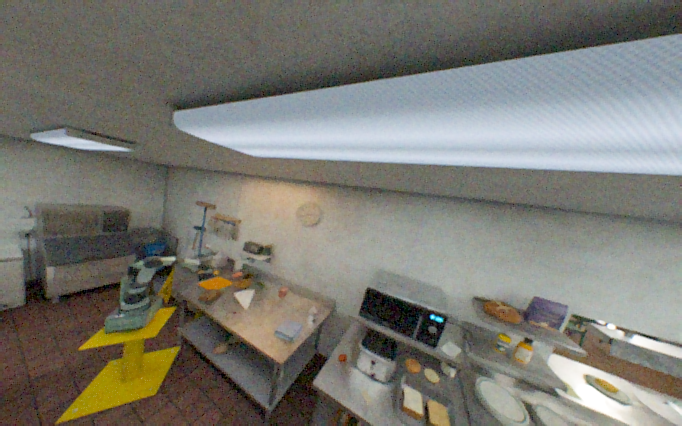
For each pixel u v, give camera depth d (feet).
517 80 0.486
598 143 0.633
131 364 4.592
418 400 3.191
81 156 7.714
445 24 0.461
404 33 0.501
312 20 0.504
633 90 0.418
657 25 0.396
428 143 0.865
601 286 3.304
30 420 3.744
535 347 3.711
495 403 3.364
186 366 5.286
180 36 0.635
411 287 4.194
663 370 2.920
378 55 0.587
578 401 3.150
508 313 3.359
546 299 3.373
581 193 1.998
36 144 6.793
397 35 0.510
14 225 6.877
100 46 0.755
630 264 3.150
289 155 1.641
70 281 6.948
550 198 2.560
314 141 1.108
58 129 3.146
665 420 3.045
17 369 4.585
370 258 5.215
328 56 0.623
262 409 4.535
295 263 6.439
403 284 4.294
